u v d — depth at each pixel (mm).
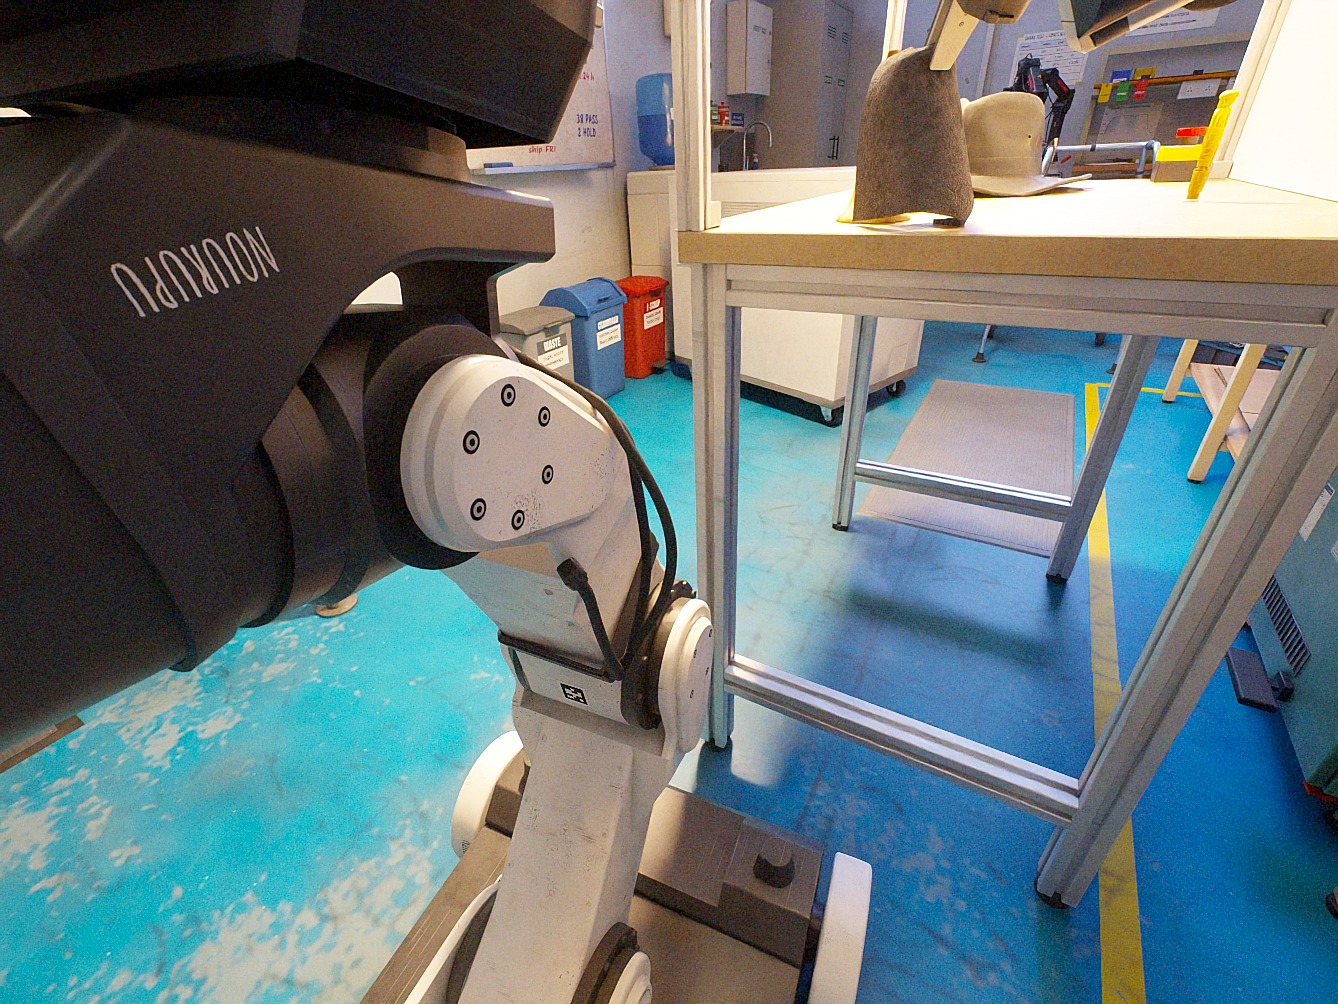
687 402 2743
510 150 2390
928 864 922
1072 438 2212
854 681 1249
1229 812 971
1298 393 477
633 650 426
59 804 1083
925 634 1360
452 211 227
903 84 554
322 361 208
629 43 2868
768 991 655
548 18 209
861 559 1622
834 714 910
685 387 2927
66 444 133
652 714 540
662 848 775
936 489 1553
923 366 3039
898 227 605
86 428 136
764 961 679
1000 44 3867
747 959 682
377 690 1289
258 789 1091
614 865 554
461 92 201
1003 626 1371
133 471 146
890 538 1703
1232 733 1099
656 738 562
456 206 229
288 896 925
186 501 159
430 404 220
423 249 218
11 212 125
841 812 1002
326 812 1045
